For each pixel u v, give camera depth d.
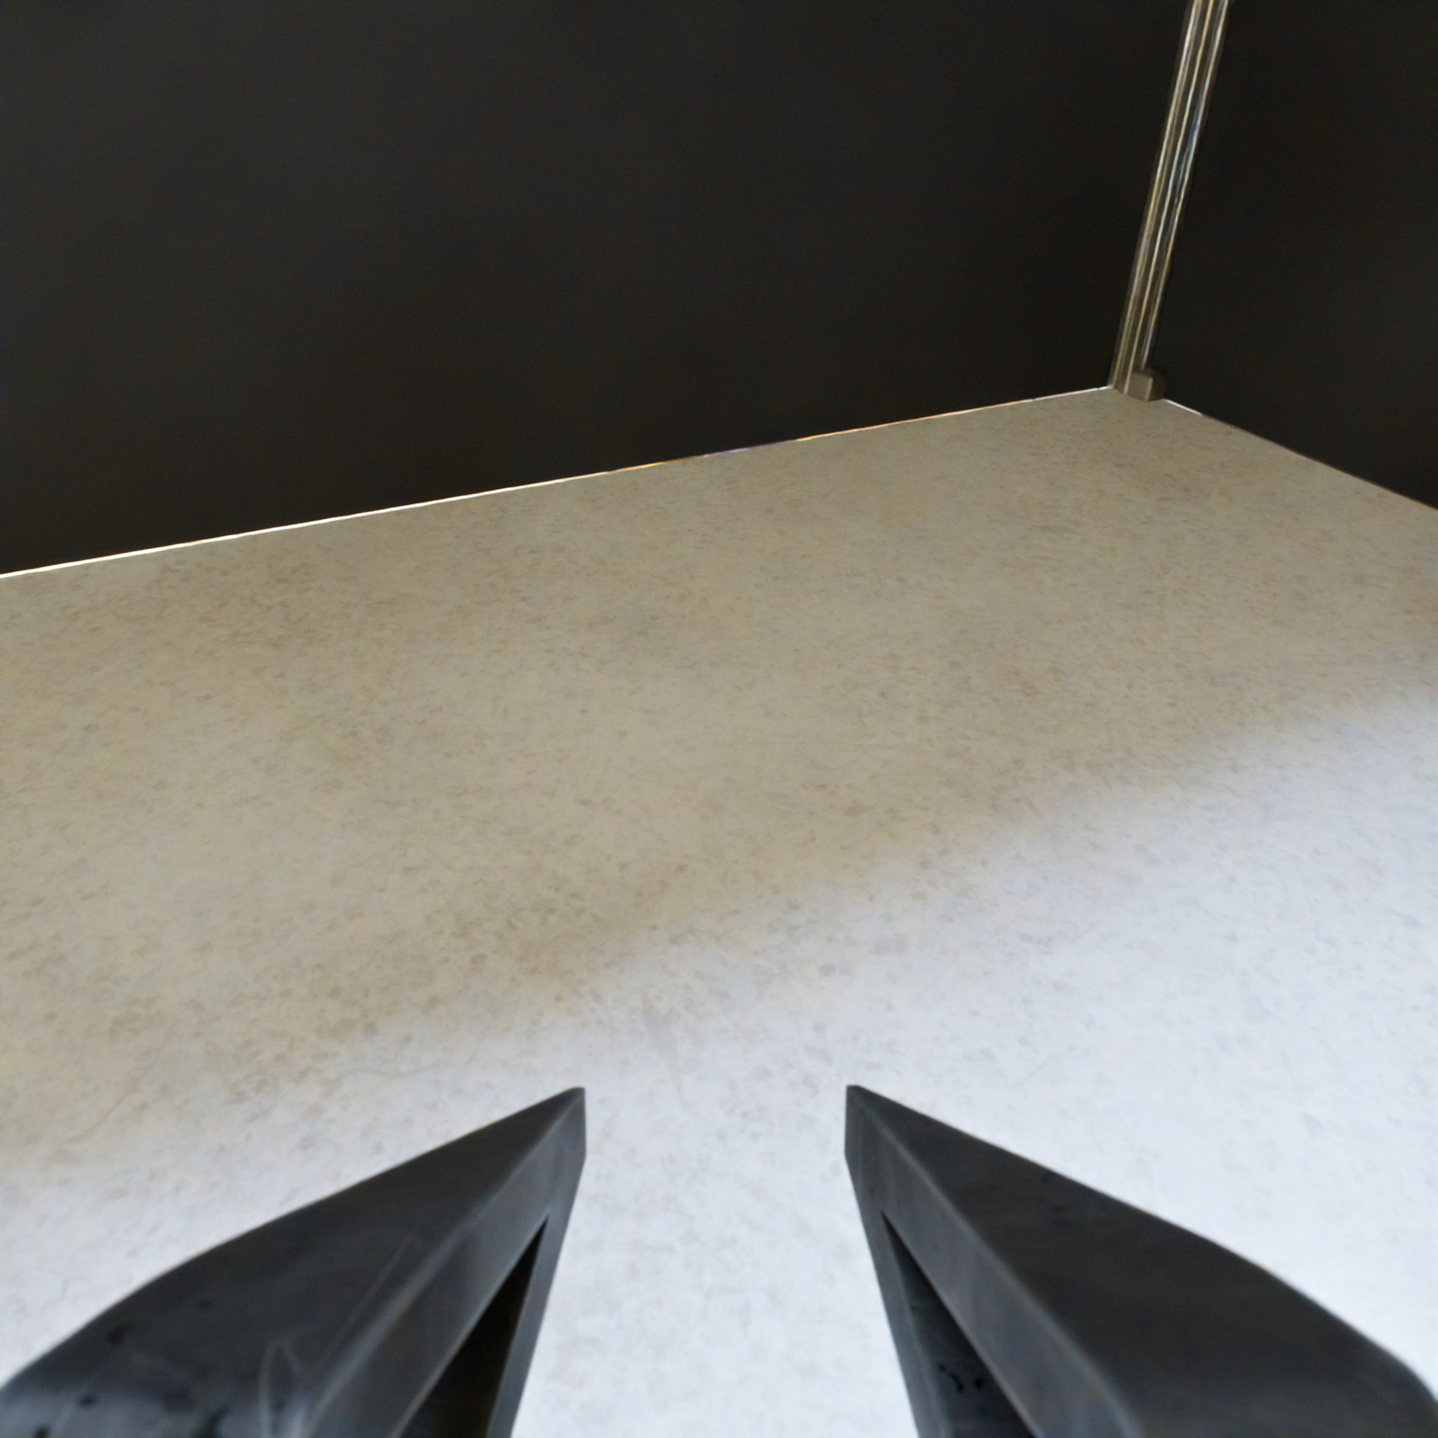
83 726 0.428
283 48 0.475
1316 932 0.345
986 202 0.676
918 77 0.614
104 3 0.441
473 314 0.570
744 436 0.683
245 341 0.528
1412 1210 0.267
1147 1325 0.072
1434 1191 0.271
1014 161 0.670
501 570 0.544
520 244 0.563
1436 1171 0.276
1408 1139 0.283
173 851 0.369
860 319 0.678
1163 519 0.607
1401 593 0.538
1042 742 0.428
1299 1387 0.064
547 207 0.559
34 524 0.527
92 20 0.442
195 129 0.476
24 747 0.416
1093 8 0.641
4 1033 0.305
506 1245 0.102
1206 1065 0.302
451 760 0.413
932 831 0.383
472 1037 0.306
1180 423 0.740
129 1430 0.061
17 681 0.454
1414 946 0.340
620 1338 0.239
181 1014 0.311
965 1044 0.307
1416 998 0.323
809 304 0.656
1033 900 0.355
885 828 0.384
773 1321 0.243
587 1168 0.273
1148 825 0.387
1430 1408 0.063
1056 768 0.414
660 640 0.490
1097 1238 0.086
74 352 0.498
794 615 0.510
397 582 0.532
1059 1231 0.087
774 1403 0.229
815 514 0.606
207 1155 0.275
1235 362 0.721
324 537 0.573
